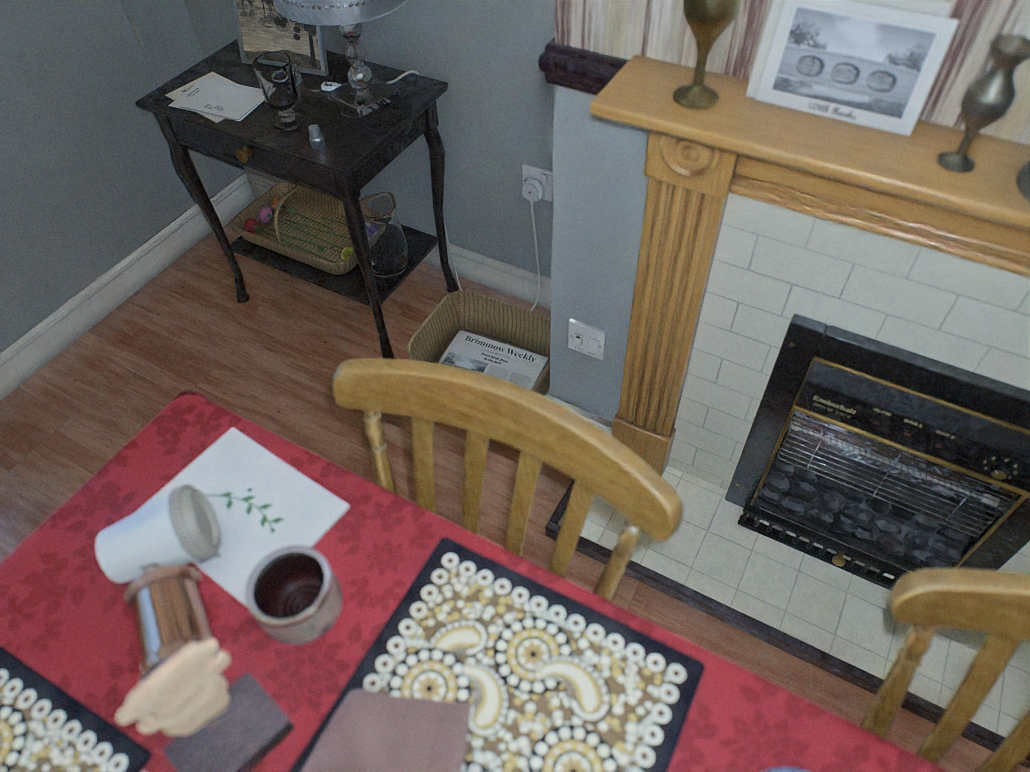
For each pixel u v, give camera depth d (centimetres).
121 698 77.2
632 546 89.7
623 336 154.4
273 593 81.7
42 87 182.4
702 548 162.6
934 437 123.2
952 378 116.6
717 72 105.4
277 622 73.9
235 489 92.9
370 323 215.6
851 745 72.2
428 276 227.8
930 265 108.4
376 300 187.7
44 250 198.1
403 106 167.6
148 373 205.7
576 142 126.0
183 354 209.9
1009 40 80.4
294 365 206.0
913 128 95.1
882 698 87.9
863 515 151.3
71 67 186.9
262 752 72.3
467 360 200.5
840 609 152.9
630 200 128.9
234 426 99.5
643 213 129.4
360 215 165.6
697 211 118.4
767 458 152.2
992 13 84.7
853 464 140.7
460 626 80.6
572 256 145.5
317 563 80.3
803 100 97.8
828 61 94.3
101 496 93.0
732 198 117.1
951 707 84.8
